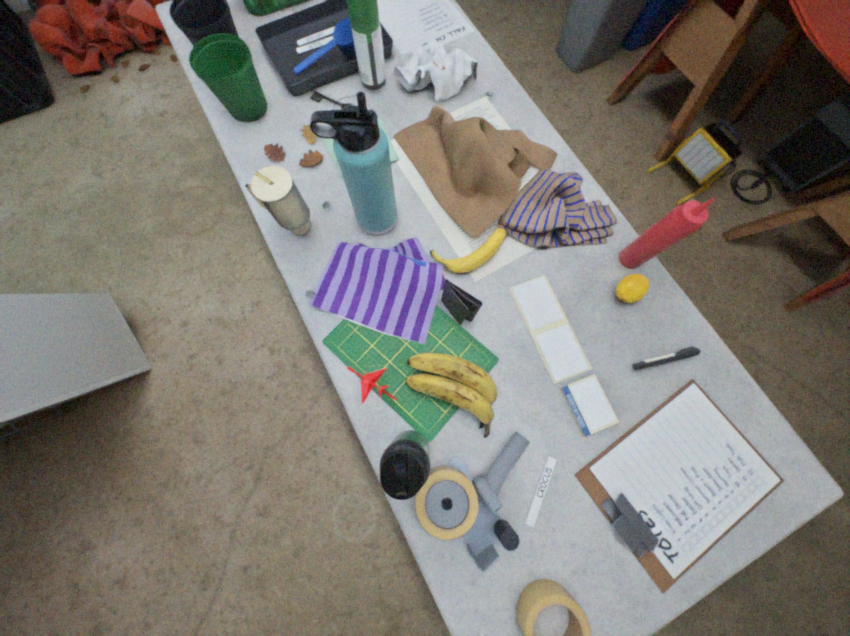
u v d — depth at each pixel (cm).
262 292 146.5
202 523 123.1
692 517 57.9
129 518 123.4
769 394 137.0
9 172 160.9
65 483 126.2
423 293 65.8
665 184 162.5
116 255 150.4
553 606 54.7
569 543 57.0
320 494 125.9
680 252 153.2
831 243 154.9
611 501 58.1
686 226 54.9
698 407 62.7
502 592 55.1
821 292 129.6
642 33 174.6
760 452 61.1
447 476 54.9
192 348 139.8
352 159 50.6
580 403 62.3
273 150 77.0
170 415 132.8
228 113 79.8
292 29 85.8
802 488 59.6
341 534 122.5
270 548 121.2
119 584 118.1
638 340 66.3
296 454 129.5
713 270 151.0
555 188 71.1
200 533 122.3
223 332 141.7
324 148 77.5
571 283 69.3
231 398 134.7
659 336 66.6
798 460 60.8
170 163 163.2
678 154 153.4
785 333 143.7
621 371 64.7
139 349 134.8
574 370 64.5
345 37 83.4
